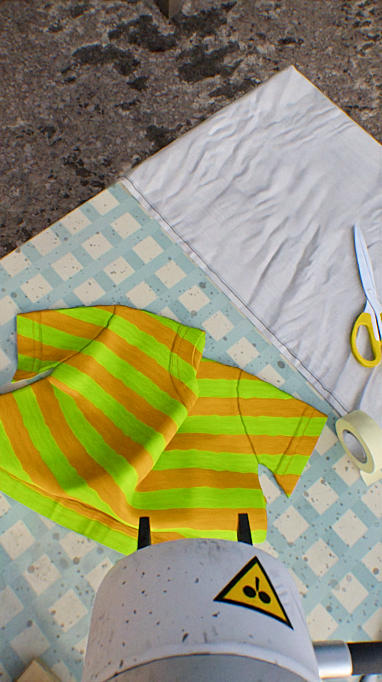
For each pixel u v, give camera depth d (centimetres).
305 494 50.9
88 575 47.7
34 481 47.5
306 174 62.5
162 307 56.3
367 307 56.8
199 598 17.1
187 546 19.2
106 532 48.3
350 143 64.0
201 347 53.8
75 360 51.9
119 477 45.7
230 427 52.1
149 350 53.7
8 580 47.3
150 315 55.5
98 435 50.3
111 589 18.7
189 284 57.3
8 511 49.1
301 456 51.6
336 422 51.1
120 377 53.0
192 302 56.7
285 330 56.0
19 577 47.4
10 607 46.6
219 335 55.6
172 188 60.9
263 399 53.1
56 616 46.6
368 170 63.0
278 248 59.0
